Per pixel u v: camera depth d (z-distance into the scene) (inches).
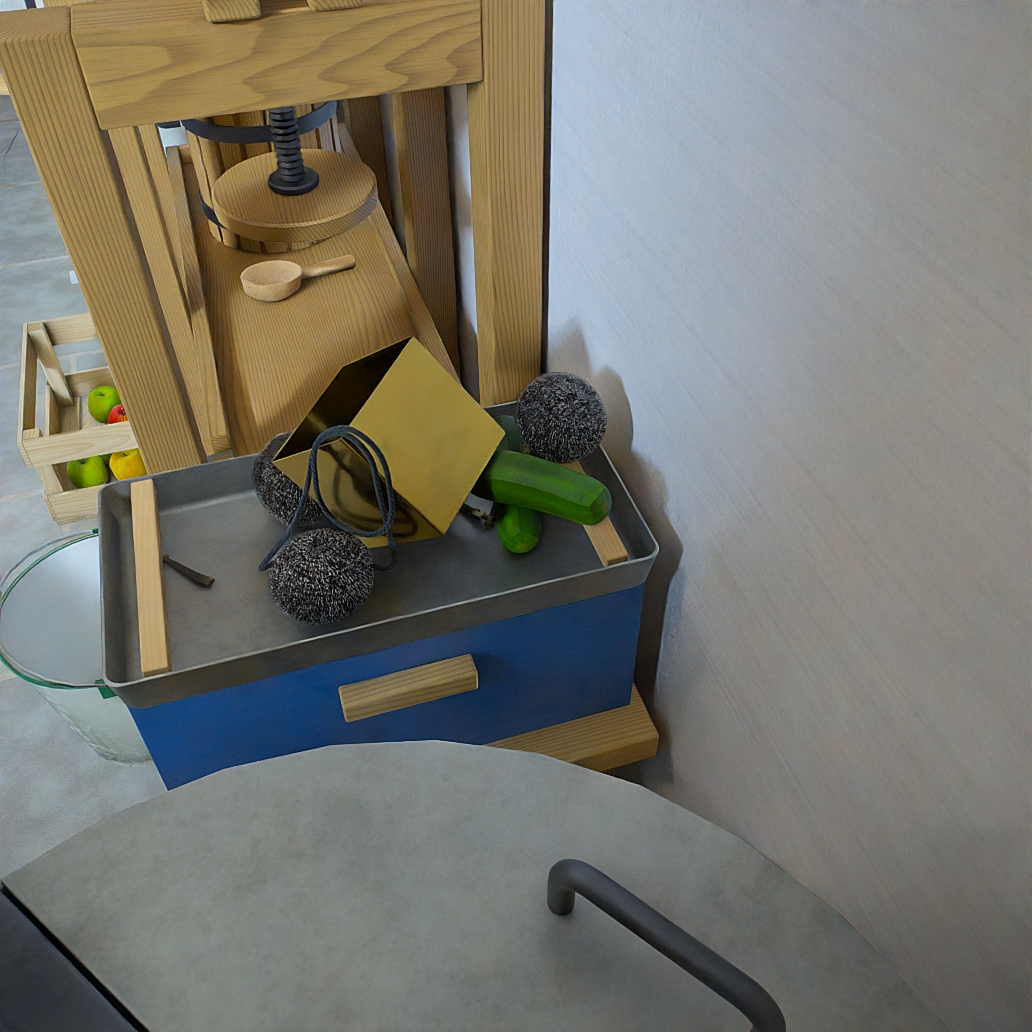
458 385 34.03
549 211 41.95
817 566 26.43
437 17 35.00
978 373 18.87
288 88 35.10
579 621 36.33
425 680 34.74
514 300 43.89
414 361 32.98
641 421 36.80
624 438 39.03
